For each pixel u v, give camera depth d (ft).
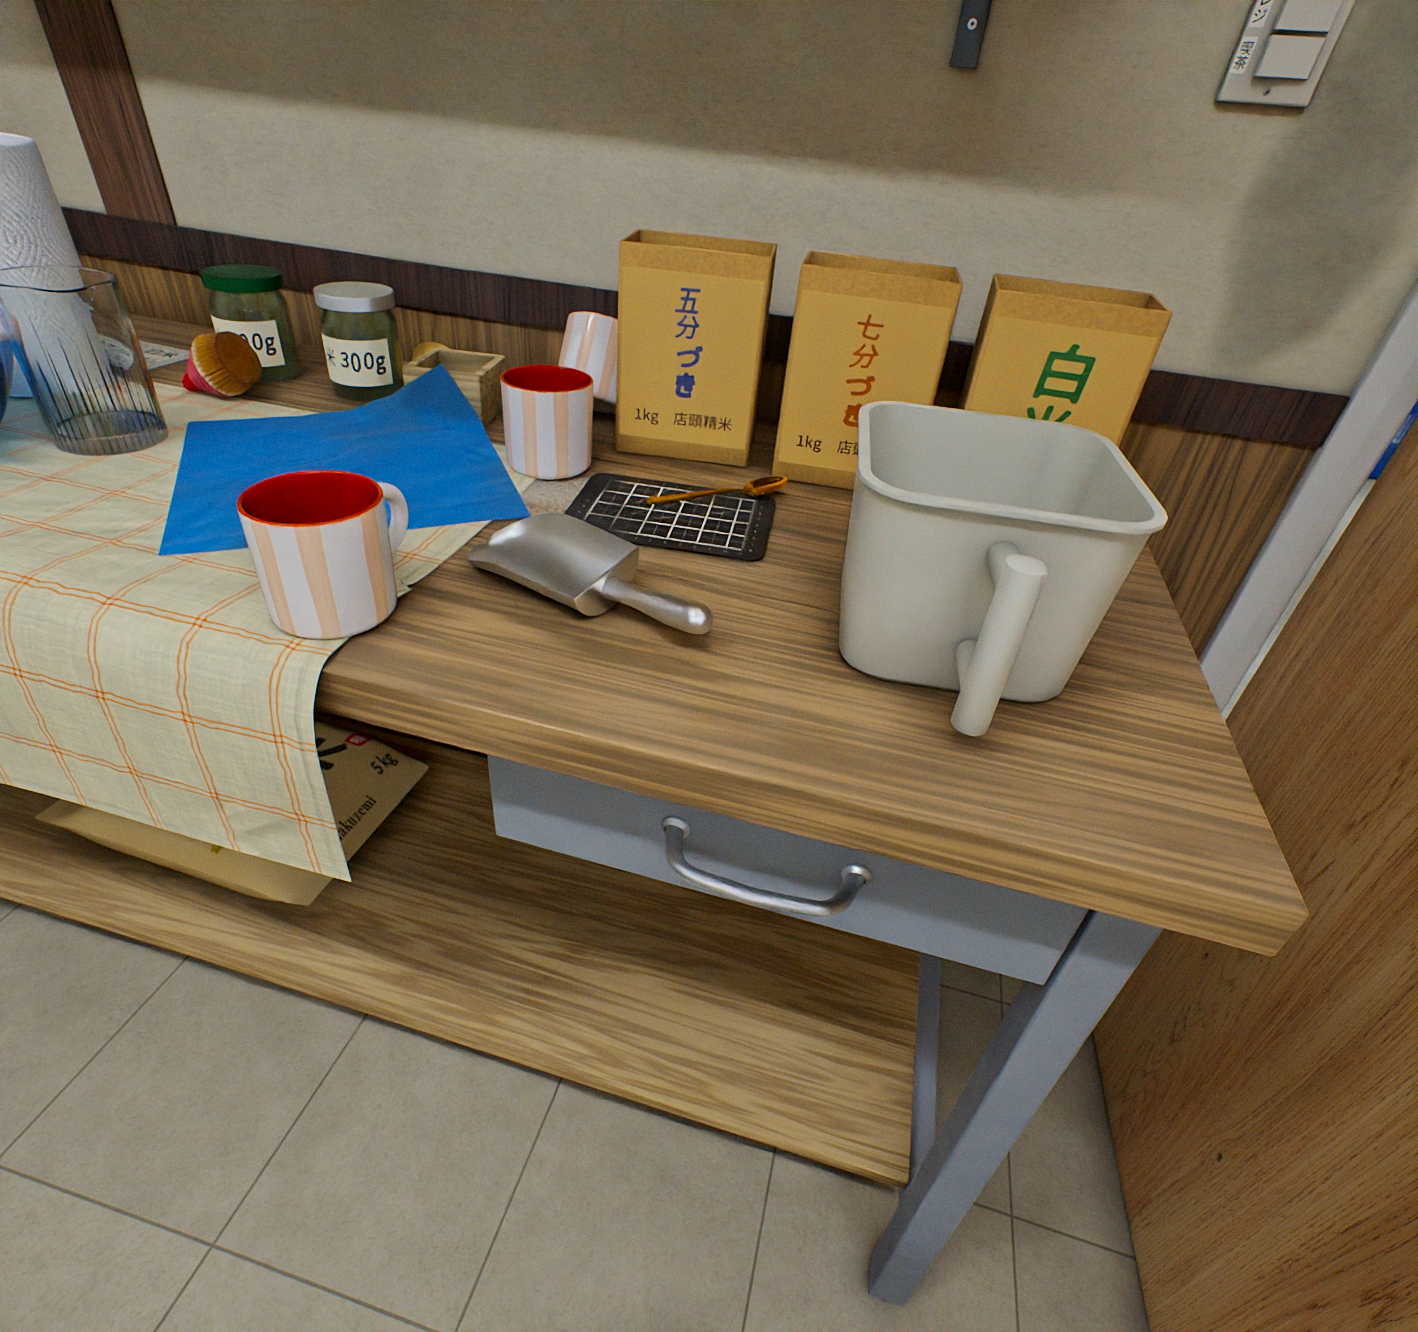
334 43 2.777
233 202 3.192
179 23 2.879
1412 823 2.218
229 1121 3.313
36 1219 3.008
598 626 1.850
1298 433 2.645
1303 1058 2.453
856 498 1.776
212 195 3.200
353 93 2.849
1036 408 2.321
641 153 2.711
